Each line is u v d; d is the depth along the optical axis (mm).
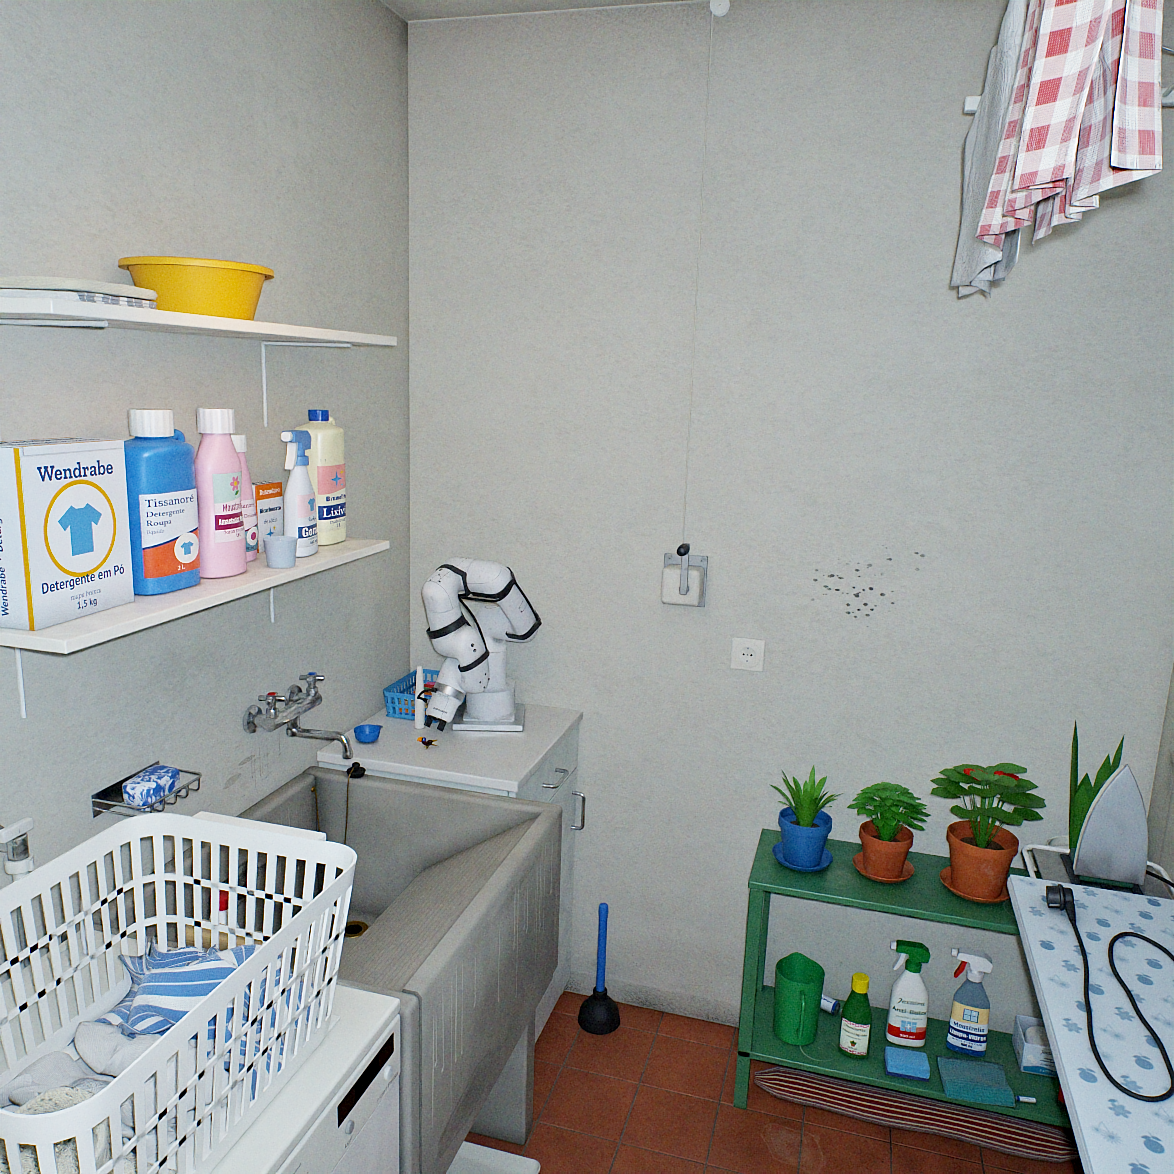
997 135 1224
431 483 2587
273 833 1321
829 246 2199
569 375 2425
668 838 2593
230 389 1843
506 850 1912
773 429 2311
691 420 2362
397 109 2358
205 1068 995
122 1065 1127
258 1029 1218
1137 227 2025
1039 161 738
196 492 1554
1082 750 2255
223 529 1620
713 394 2335
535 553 2542
